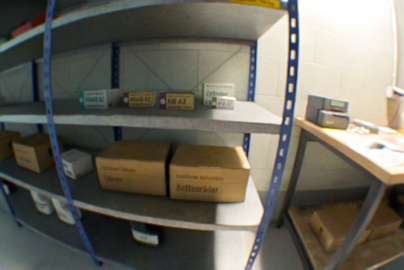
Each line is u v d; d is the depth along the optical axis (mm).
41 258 753
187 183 763
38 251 794
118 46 1029
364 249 691
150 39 1001
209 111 658
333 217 884
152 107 713
